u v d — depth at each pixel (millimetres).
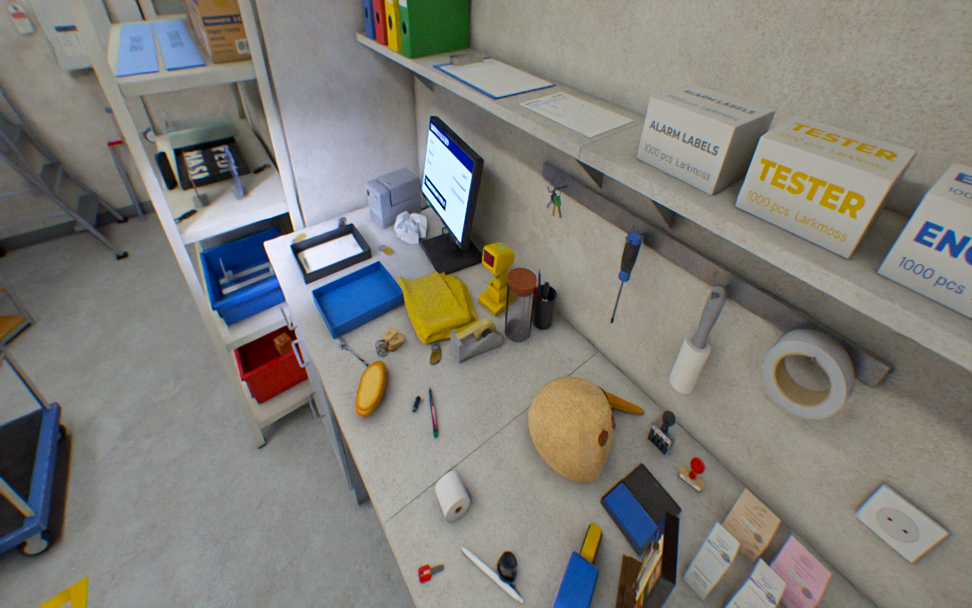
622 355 1092
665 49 771
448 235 1543
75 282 2773
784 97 638
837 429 707
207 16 1229
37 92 2769
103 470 1840
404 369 1096
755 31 646
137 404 2094
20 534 1490
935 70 503
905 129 539
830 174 468
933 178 530
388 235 1567
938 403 588
